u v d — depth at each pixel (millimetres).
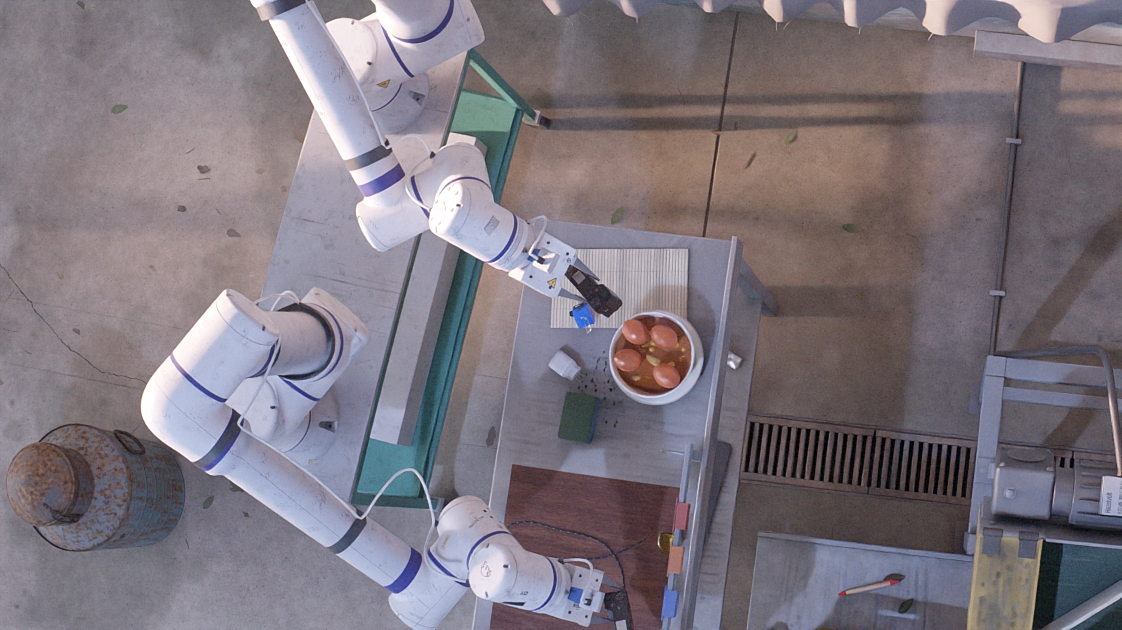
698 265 3090
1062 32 3646
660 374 2934
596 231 3103
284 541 3695
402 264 3212
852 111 4030
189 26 4056
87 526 3329
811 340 3869
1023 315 3897
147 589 3646
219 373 2314
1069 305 3906
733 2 3766
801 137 4009
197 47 4040
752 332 3555
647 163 3982
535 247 2710
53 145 3956
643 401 2992
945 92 4049
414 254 3244
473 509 2623
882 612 3381
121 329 3826
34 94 3993
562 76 4039
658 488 2969
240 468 2367
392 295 3193
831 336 3873
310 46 2575
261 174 3949
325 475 3087
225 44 4044
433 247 3588
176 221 3909
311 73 2584
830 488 3773
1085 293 3915
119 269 3869
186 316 3841
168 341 3822
